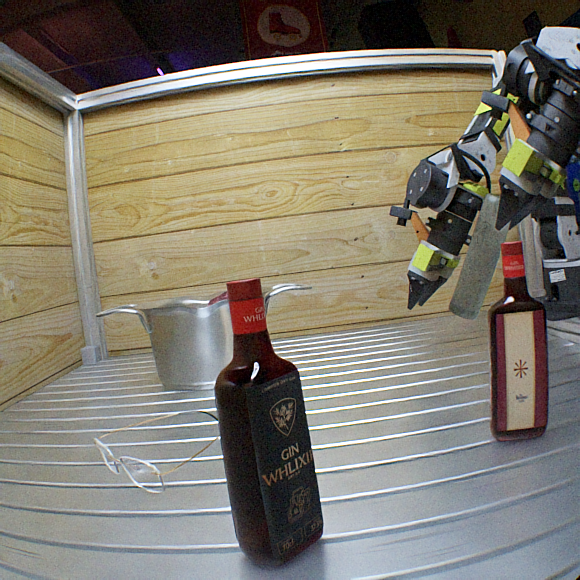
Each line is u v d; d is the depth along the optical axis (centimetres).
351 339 102.1
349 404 60.0
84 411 68.6
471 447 42.1
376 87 110.9
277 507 27.4
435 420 50.0
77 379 92.0
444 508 32.0
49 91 91.4
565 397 48.1
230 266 114.0
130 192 112.9
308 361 87.3
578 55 40.7
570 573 18.5
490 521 28.7
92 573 27.0
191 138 112.0
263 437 27.2
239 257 113.8
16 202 84.2
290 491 28.4
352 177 112.4
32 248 89.9
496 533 27.0
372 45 397.7
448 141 111.6
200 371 74.6
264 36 435.0
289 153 112.1
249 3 431.9
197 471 44.7
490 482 34.2
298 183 112.6
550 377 56.1
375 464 42.2
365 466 42.2
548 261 83.2
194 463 46.8
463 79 110.5
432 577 24.1
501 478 34.4
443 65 108.8
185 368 74.9
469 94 110.7
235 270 114.0
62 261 103.9
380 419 53.4
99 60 677.2
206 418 61.1
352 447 46.4
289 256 113.7
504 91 51.9
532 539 25.2
